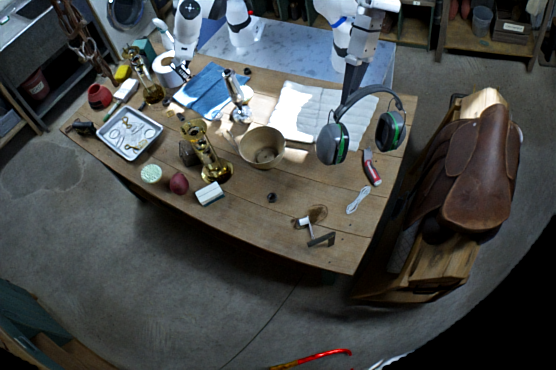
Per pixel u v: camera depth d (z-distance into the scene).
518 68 1.653
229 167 1.126
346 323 0.859
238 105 1.265
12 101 2.423
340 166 1.014
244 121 1.289
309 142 1.123
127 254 1.570
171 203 1.074
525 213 0.736
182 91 1.553
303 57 1.588
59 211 1.916
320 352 0.718
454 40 1.994
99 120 1.540
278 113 1.267
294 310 1.052
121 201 1.937
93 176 2.164
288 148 1.151
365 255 1.207
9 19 2.749
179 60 1.256
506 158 0.589
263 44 1.756
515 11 1.709
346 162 1.018
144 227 1.733
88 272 1.458
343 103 0.709
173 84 1.597
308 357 0.679
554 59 1.445
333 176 0.991
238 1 1.715
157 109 1.513
